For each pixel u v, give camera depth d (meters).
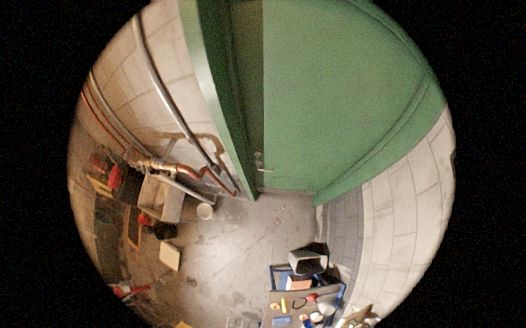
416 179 0.264
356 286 0.408
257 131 0.706
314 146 0.754
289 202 1.864
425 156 0.196
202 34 0.145
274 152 0.884
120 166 0.948
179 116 0.407
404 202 0.336
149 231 1.252
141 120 0.412
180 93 0.308
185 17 0.083
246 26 0.217
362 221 0.713
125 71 0.142
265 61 0.342
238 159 0.666
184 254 1.431
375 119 0.435
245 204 1.863
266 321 0.443
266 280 1.299
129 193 0.901
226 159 0.704
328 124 0.567
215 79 0.279
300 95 0.455
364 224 0.677
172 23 0.086
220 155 0.669
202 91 0.299
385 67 0.187
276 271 1.243
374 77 0.258
